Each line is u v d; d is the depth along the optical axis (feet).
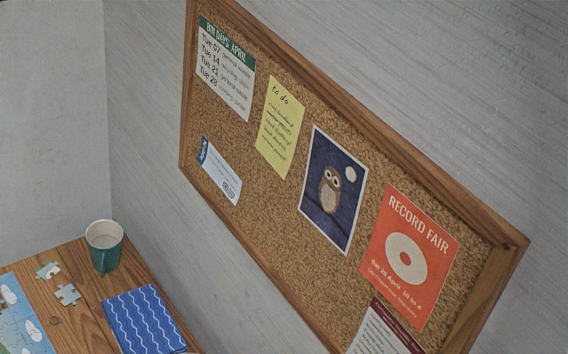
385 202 2.596
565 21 1.784
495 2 1.952
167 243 4.995
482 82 2.077
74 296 5.041
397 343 2.804
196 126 3.884
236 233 3.796
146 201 5.121
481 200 2.217
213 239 4.234
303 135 2.961
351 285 2.988
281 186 3.256
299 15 2.776
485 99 2.086
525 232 2.106
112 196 5.855
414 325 2.640
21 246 5.748
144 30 4.191
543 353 2.189
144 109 4.589
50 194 5.541
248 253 3.740
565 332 2.088
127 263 5.284
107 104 5.232
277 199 3.328
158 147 4.576
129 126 4.949
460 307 2.421
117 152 5.373
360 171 2.673
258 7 3.019
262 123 3.216
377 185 2.621
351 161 2.705
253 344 4.185
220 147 3.699
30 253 5.853
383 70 2.442
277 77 3.002
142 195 5.160
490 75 2.043
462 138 2.214
